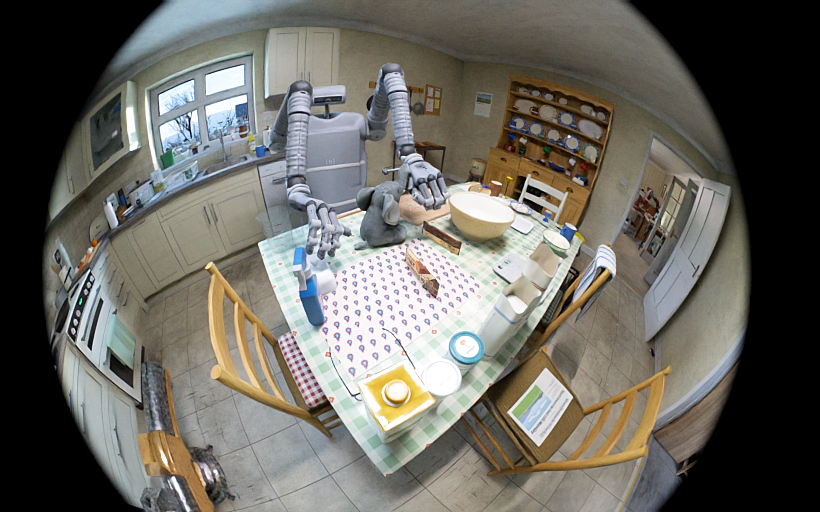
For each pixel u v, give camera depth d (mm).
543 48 1137
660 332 1154
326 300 596
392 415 204
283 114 727
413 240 843
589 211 2148
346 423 363
